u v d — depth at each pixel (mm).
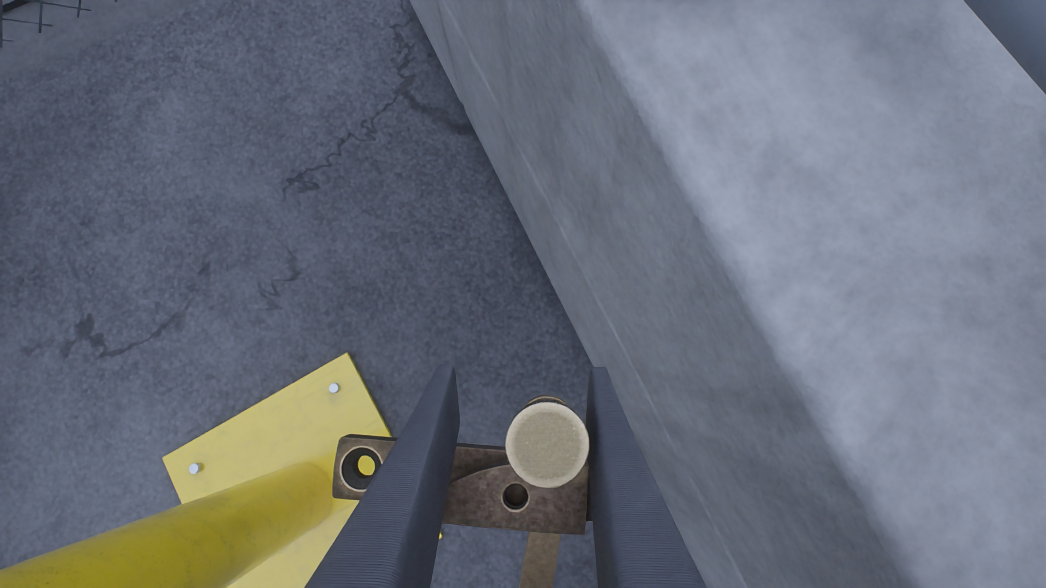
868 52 290
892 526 247
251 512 725
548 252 897
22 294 1070
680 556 74
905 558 246
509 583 970
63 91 1153
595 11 298
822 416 258
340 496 121
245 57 1168
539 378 1038
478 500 110
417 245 1088
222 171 1118
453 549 980
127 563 509
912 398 256
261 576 961
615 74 299
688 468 605
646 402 667
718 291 299
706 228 280
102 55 1169
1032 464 250
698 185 278
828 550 319
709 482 537
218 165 1121
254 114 1143
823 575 347
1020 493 248
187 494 987
